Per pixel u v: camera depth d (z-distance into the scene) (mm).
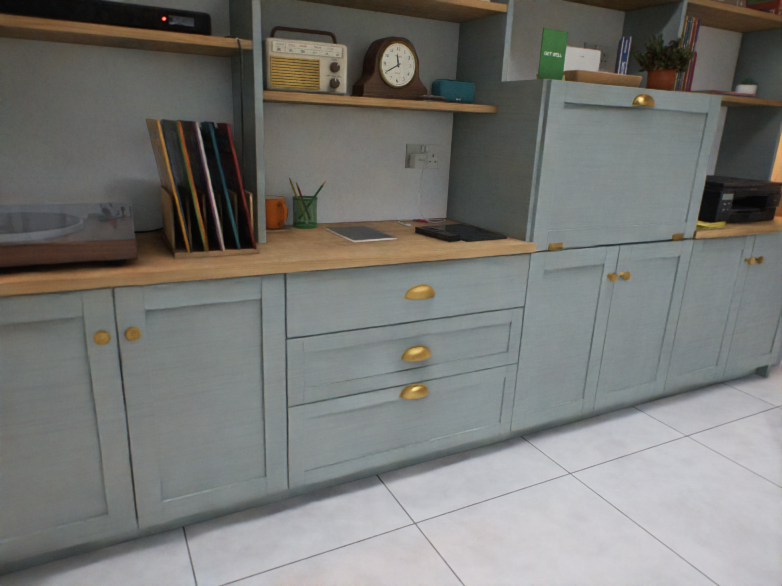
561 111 1684
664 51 2022
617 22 2302
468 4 1692
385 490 1763
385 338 1621
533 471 1894
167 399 1385
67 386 1271
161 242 1553
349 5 1758
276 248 1542
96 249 1258
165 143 1297
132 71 1572
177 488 1463
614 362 2141
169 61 1607
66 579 1377
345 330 1565
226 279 1361
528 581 1433
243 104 1596
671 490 1825
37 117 1502
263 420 1523
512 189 1817
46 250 1214
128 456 1372
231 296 1379
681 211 2075
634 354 2183
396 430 1744
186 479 1467
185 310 1345
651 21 2202
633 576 1464
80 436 1314
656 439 2127
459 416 1850
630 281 2053
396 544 1539
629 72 2313
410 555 1502
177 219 1426
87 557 1448
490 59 1852
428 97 1755
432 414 1794
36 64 1470
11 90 1461
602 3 2172
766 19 2331
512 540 1573
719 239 2215
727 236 2241
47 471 1302
